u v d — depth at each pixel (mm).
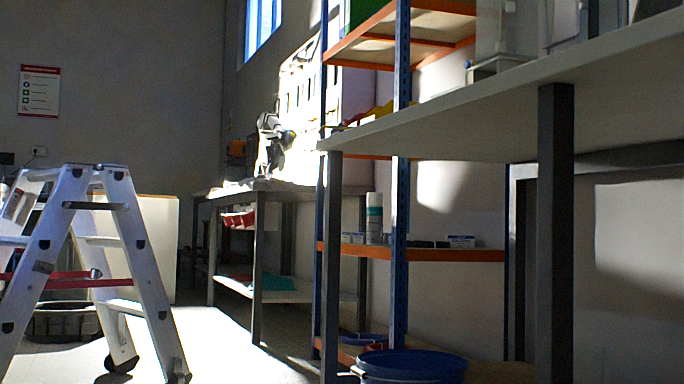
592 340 1969
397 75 2257
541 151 1050
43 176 2274
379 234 2576
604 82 1026
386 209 3442
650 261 1775
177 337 2344
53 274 2439
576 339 2035
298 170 4294
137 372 2657
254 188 3370
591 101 1177
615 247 1898
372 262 3587
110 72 8061
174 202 4951
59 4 7908
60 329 3221
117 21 8117
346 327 3893
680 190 1693
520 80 1059
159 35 8275
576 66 935
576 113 1299
